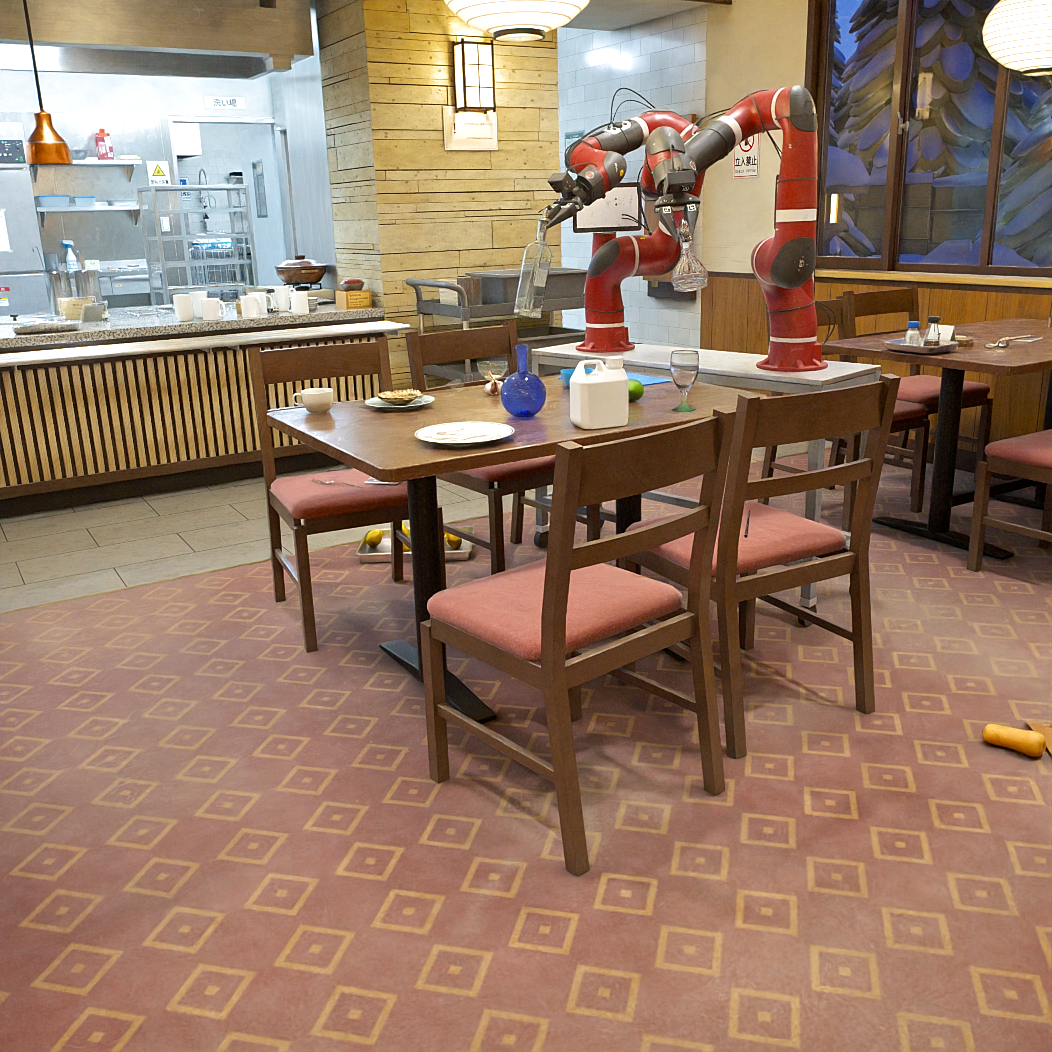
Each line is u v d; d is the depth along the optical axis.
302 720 2.573
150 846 2.072
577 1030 1.575
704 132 2.712
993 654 2.826
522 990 1.660
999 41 3.406
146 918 1.858
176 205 8.939
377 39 4.698
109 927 1.838
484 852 2.020
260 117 9.134
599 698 2.641
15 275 7.670
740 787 2.219
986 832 2.036
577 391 2.385
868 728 2.450
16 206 7.567
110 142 8.359
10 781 2.331
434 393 2.951
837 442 4.402
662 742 2.415
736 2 5.419
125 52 5.401
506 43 5.037
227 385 4.770
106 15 4.475
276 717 2.592
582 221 3.412
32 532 4.218
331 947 1.770
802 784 2.223
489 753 2.389
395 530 3.449
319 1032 1.587
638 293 6.568
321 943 1.781
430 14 4.808
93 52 5.324
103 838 2.104
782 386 2.917
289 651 2.984
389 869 1.977
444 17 4.844
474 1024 1.593
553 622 1.827
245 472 4.970
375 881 1.942
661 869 1.952
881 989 1.639
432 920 1.830
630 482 1.814
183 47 4.666
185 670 2.879
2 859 2.044
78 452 4.481
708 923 1.801
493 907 1.860
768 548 2.390
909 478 4.633
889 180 4.848
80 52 5.293
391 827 2.112
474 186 5.125
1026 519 3.996
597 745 2.410
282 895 1.910
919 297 4.773
